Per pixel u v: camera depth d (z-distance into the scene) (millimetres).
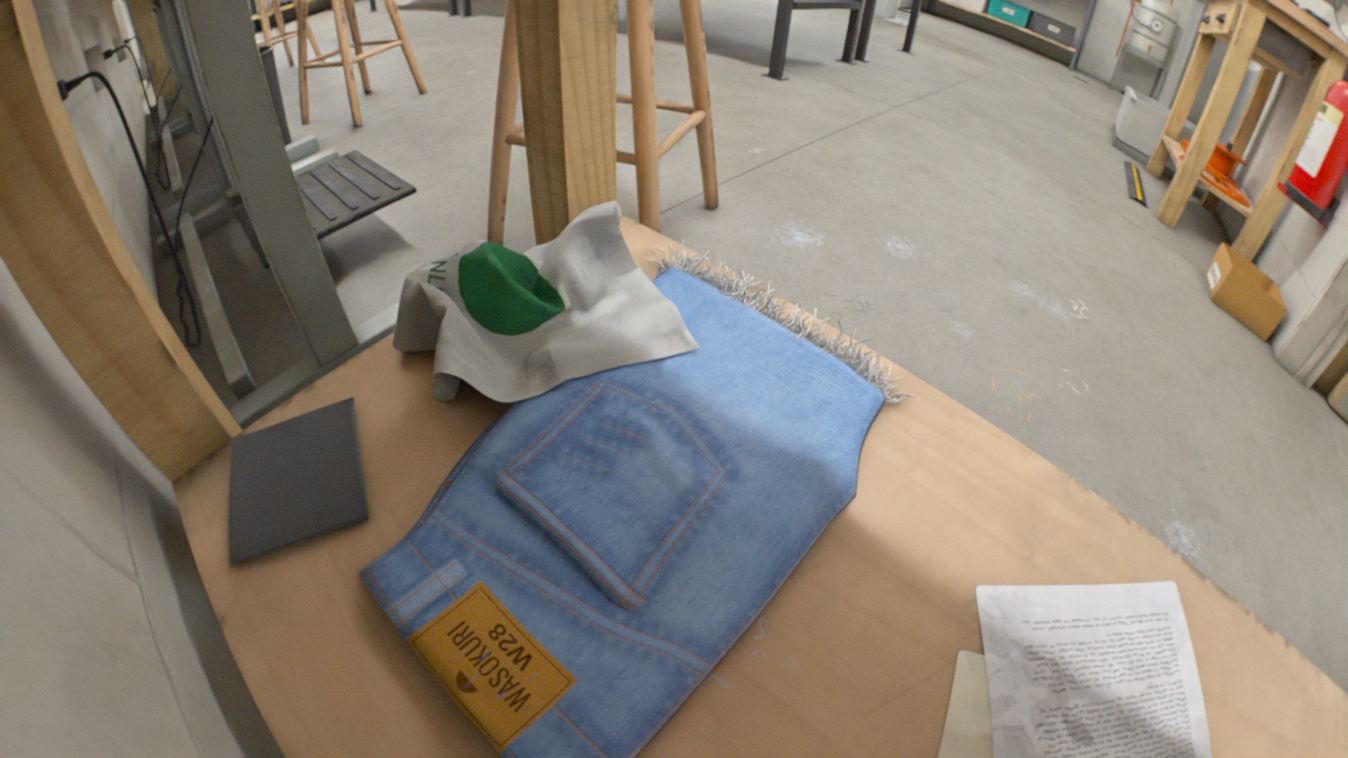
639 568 300
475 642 262
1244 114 1210
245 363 593
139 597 225
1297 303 773
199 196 977
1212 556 485
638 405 383
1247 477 576
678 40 2029
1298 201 703
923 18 4044
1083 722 233
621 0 2920
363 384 404
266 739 261
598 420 373
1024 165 1369
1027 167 1361
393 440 368
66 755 85
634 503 330
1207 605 276
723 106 1401
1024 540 331
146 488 333
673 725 252
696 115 794
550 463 345
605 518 322
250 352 667
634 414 378
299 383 582
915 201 1073
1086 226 1125
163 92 1919
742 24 2441
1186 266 1080
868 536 335
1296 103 877
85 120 545
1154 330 835
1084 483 577
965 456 383
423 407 391
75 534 186
